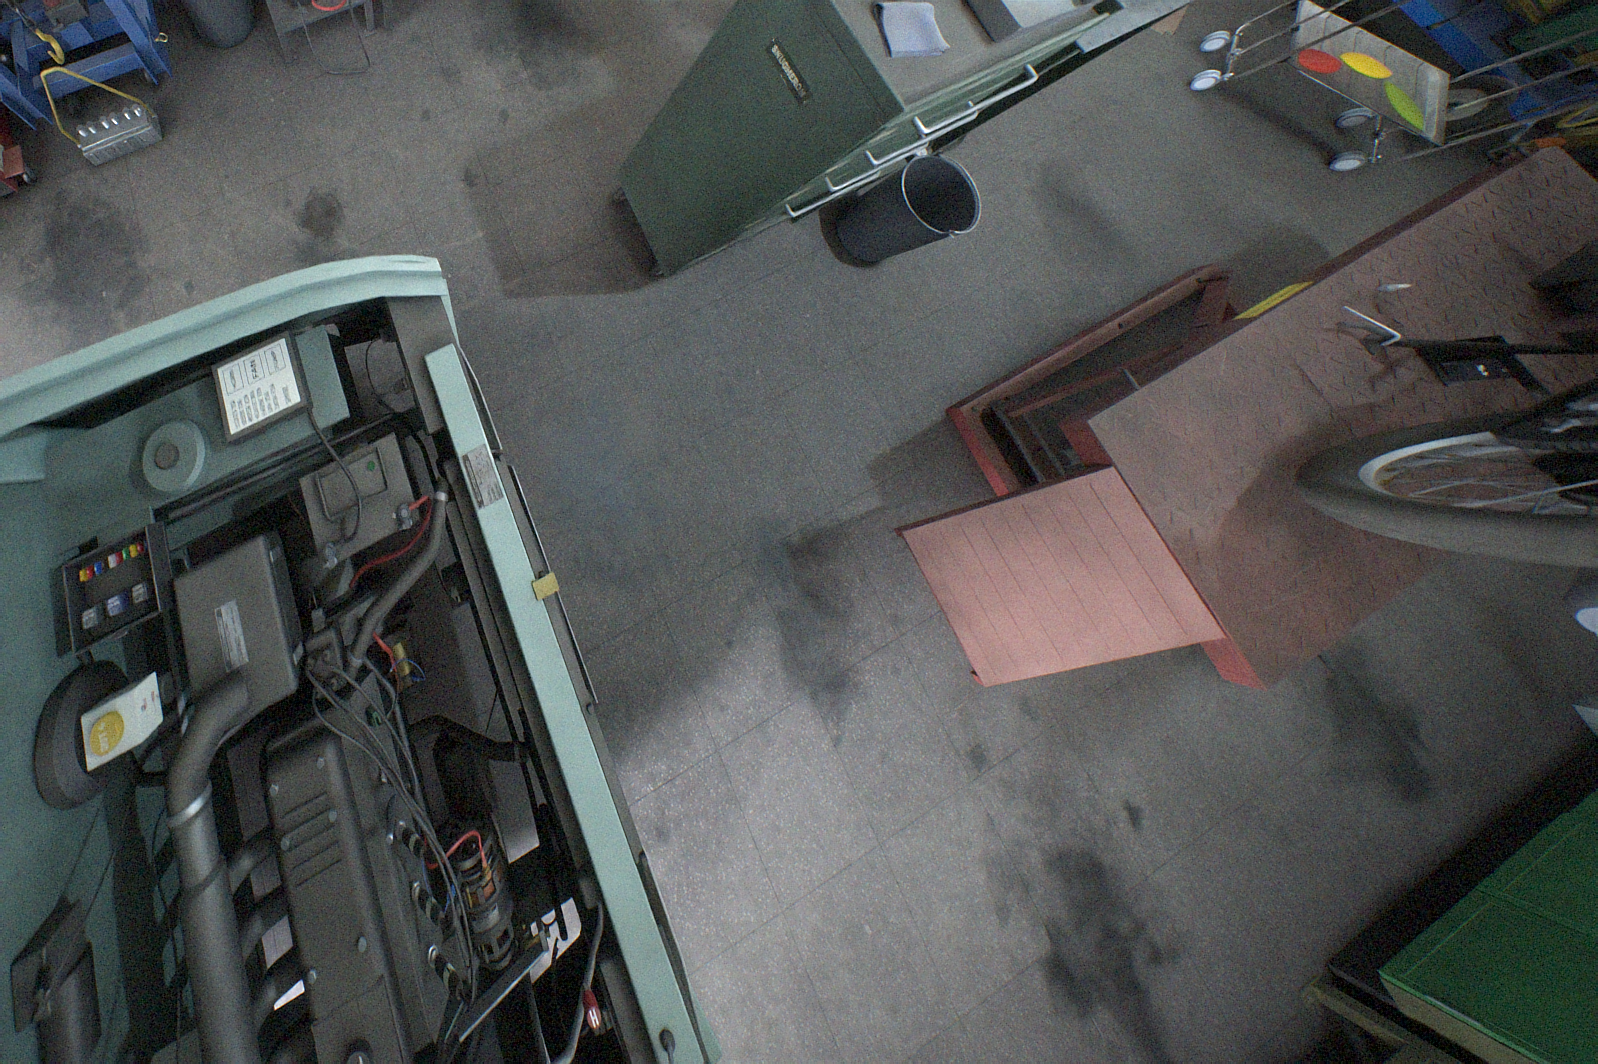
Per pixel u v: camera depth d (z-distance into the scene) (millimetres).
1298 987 1225
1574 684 1400
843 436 1571
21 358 1625
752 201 1150
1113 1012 1211
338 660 813
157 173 1807
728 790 1326
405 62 1941
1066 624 1075
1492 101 1728
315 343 929
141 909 792
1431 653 1419
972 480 1538
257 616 769
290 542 1062
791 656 1409
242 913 1038
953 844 1297
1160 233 1762
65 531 841
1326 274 1198
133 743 688
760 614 1437
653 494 1523
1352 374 1122
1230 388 1112
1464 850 1295
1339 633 984
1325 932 1253
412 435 1131
